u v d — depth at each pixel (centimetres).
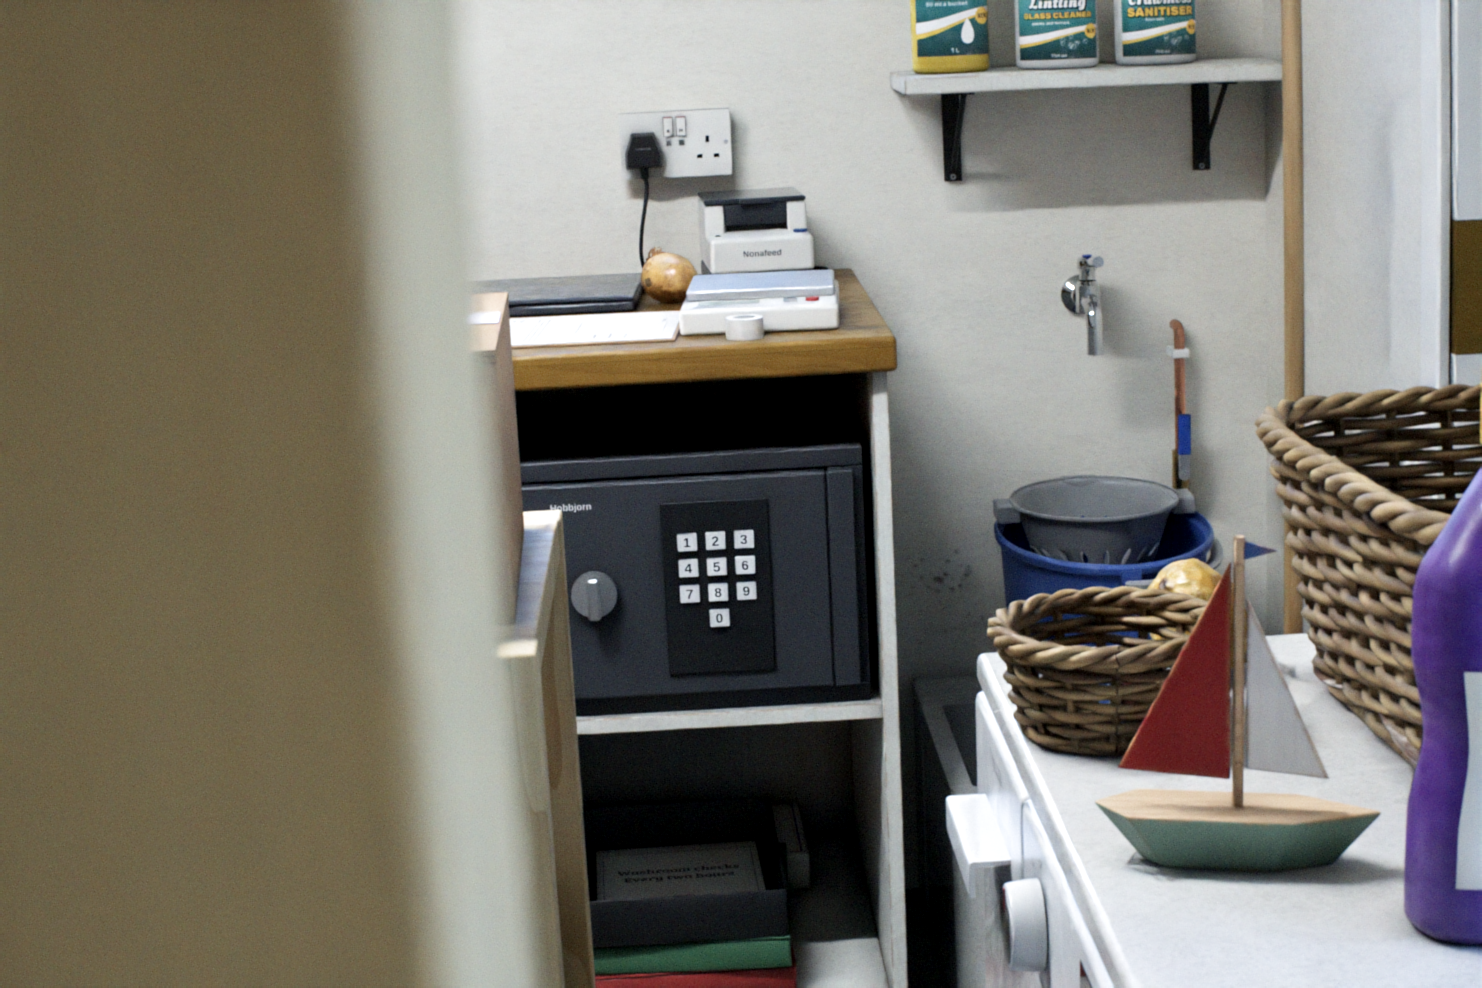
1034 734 137.7
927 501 328.2
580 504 266.4
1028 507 314.1
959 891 289.4
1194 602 141.3
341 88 8.3
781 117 315.9
